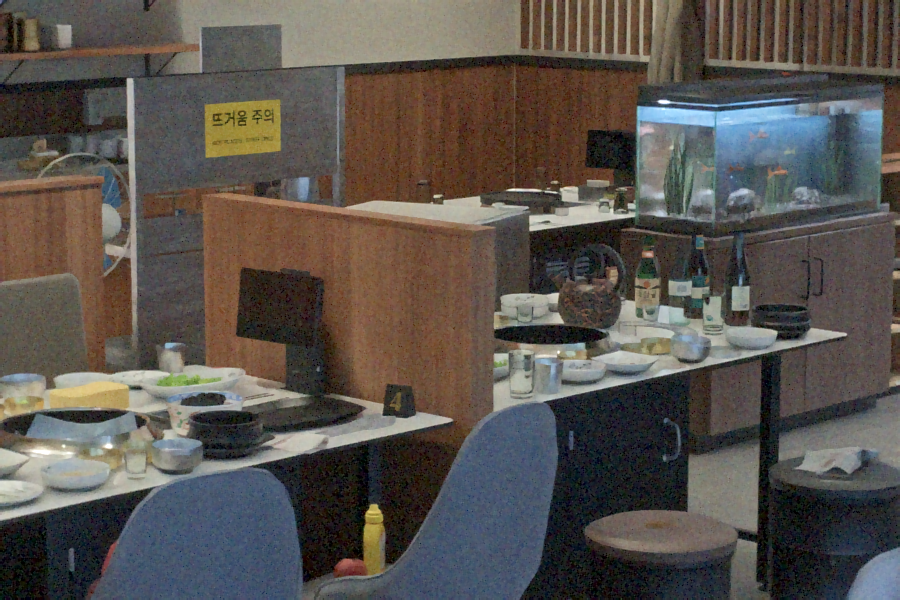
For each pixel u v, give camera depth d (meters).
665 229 7.905
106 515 4.583
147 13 9.272
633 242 7.955
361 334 5.230
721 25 9.989
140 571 3.807
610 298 6.090
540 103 10.789
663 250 7.865
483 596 4.443
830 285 8.224
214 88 6.841
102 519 4.577
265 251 5.432
